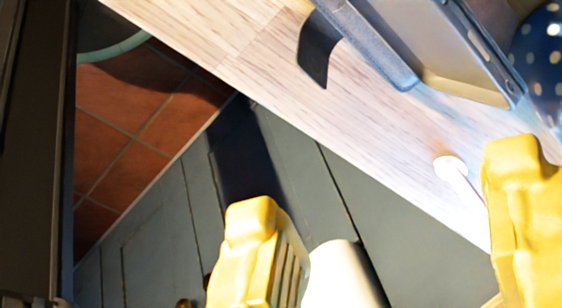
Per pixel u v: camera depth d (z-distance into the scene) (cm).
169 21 35.6
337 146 43.9
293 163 108.7
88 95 139.7
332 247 86.9
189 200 129.0
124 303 129.9
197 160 132.8
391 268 83.6
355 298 80.0
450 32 33.3
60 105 78.1
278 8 36.6
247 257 18.9
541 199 16.2
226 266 19.2
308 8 37.0
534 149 16.7
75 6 102.3
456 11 30.1
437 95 43.1
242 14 36.3
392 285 82.3
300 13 37.1
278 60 38.7
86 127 144.6
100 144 148.3
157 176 157.3
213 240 116.0
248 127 125.6
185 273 117.9
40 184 65.7
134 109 144.6
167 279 123.1
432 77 40.2
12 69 78.1
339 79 40.5
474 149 47.0
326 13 36.8
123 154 151.5
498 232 15.8
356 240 90.5
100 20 108.4
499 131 46.4
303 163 106.7
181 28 36.0
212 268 112.5
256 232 19.1
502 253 15.2
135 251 137.1
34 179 65.8
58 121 75.4
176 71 141.1
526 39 39.7
